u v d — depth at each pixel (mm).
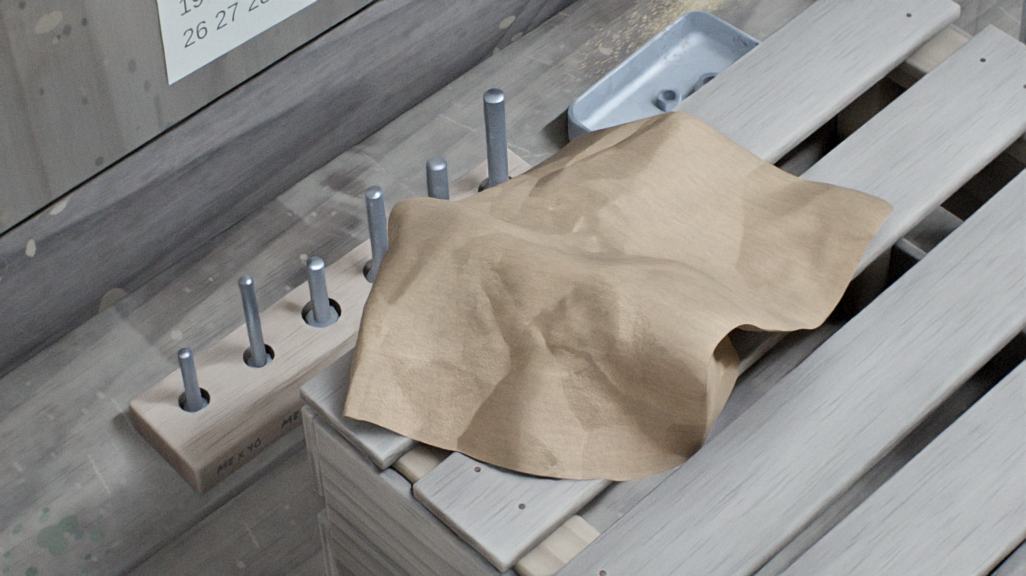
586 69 1403
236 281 1297
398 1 1323
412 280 958
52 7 1131
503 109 1260
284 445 1216
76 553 1174
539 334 924
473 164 1351
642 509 914
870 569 870
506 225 974
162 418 1202
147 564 1167
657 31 1423
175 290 1295
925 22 1102
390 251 979
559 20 1434
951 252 1000
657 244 1009
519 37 1420
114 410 1238
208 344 1266
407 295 955
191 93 1232
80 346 1270
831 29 1102
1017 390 933
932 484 899
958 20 1417
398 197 1336
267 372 1220
